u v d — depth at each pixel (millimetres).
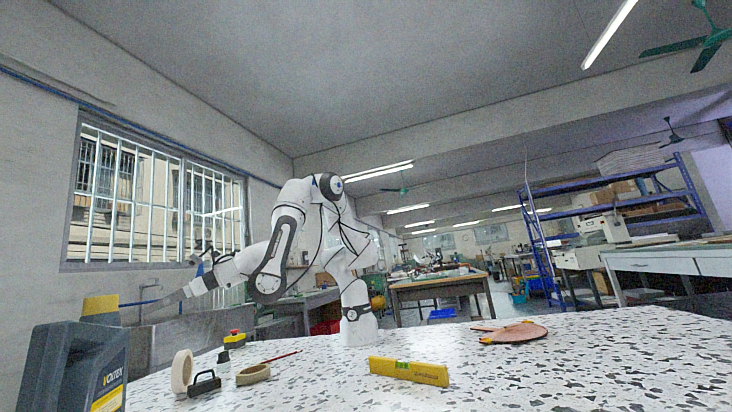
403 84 3351
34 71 1772
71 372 364
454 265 6220
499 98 3967
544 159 6881
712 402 410
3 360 1424
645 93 3537
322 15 2316
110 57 2246
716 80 3347
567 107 3773
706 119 5976
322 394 639
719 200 5943
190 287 688
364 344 1009
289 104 3413
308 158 4827
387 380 664
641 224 3801
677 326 739
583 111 3706
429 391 576
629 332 747
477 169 7127
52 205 1726
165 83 2698
